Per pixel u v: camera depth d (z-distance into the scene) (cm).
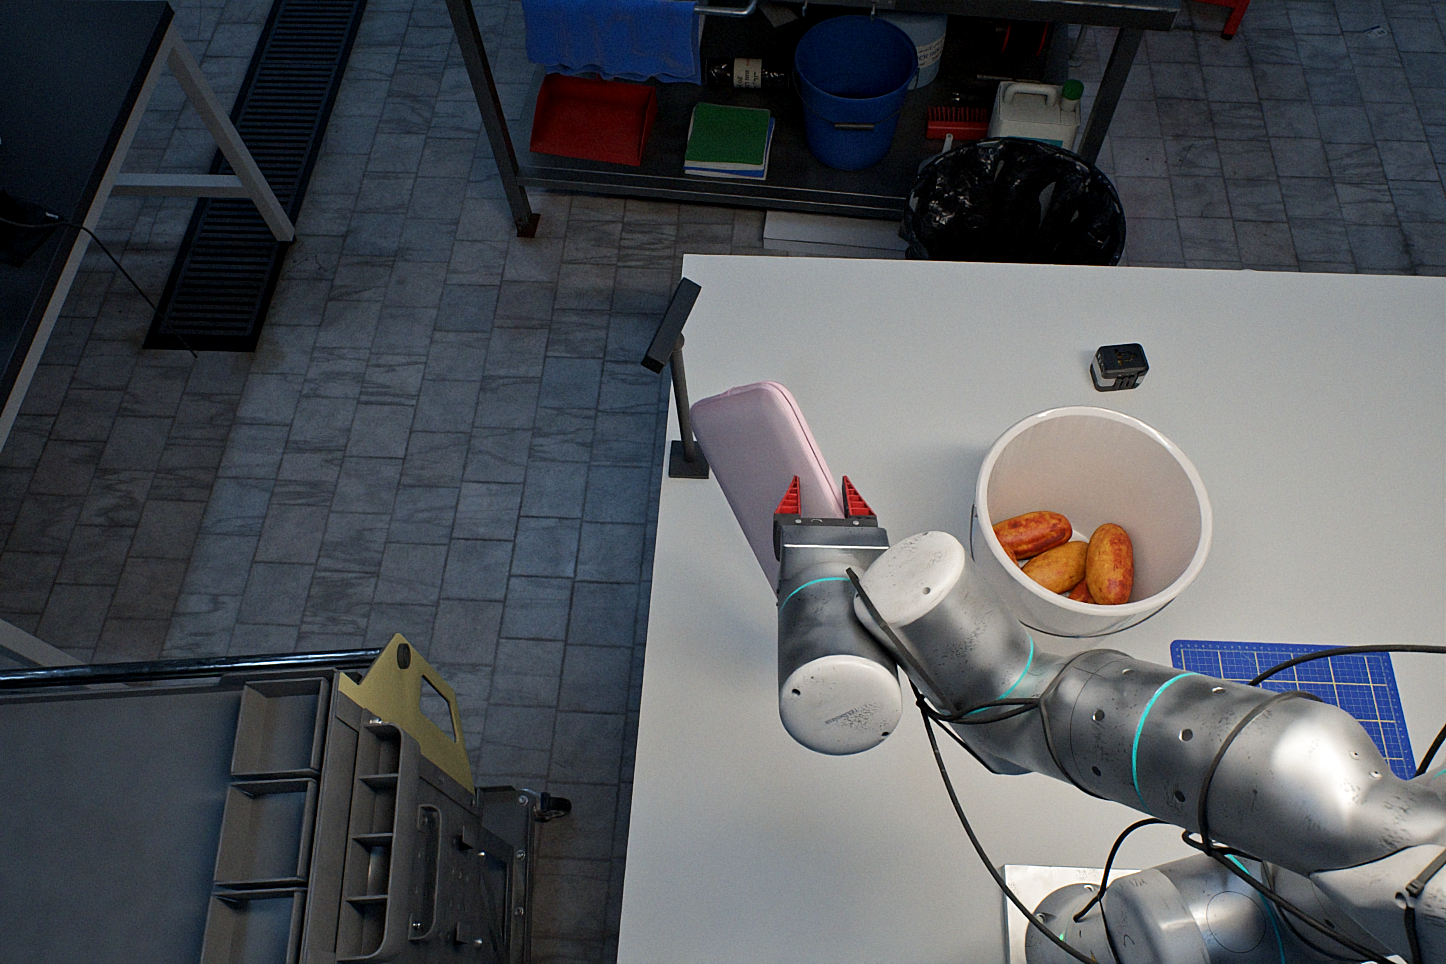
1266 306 166.7
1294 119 293.4
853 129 237.6
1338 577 145.8
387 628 228.3
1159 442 125.9
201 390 256.5
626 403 253.4
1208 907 85.6
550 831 208.8
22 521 240.9
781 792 133.5
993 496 136.9
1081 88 229.7
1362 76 300.8
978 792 133.2
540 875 205.0
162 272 273.2
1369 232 274.9
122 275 272.9
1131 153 288.1
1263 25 310.7
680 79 212.8
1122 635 142.4
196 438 250.4
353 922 114.0
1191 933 84.6
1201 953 84.1
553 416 252.0
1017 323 165.6
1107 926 94.2
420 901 139.6
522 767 214.5
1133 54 203.9
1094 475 137.5
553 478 244.4
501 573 233.8
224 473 246.0
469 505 241.5
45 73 205.5
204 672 135.1
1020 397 159.5
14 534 239.4
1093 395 159.5
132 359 260.9
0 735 119.6
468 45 222.3
